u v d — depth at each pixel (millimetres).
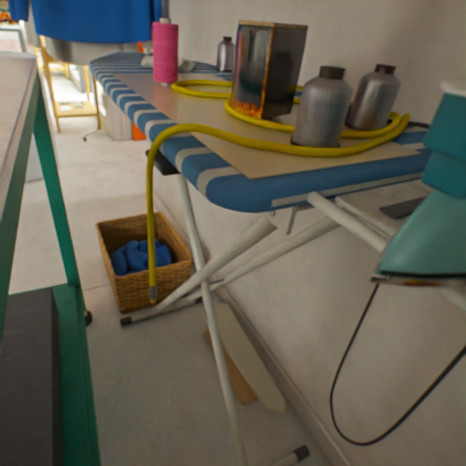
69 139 2854
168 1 1280
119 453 846
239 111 405
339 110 290
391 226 222
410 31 492
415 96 503
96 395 971
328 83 283
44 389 658
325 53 643
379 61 546
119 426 902
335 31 613
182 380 1031
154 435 888
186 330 1199
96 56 1357
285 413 962
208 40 1053
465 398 520
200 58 1127
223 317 1124
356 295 689
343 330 744
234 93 408
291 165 280
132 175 2304
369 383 701
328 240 735
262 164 278
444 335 532
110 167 2398
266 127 372
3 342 743
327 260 750
